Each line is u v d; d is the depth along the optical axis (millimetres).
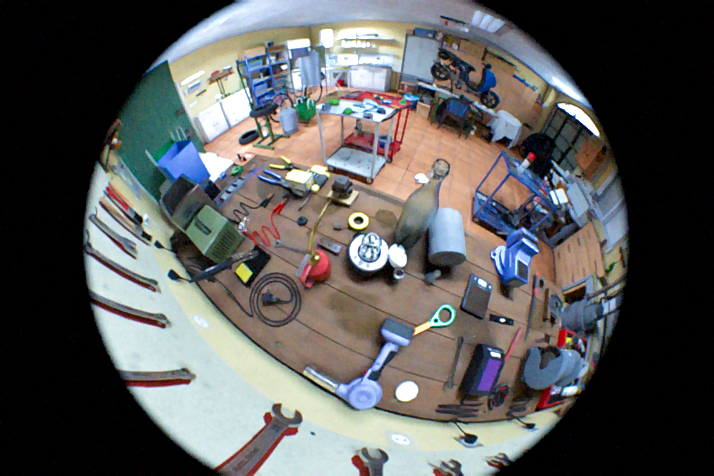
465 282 493
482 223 1704
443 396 326
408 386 343
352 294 477
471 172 2137
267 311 443
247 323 420
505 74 1592
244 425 83
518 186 2146
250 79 2339
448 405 303
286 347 399
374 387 301
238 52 1603
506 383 294
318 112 1275
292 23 1590
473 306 437
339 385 326
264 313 439
